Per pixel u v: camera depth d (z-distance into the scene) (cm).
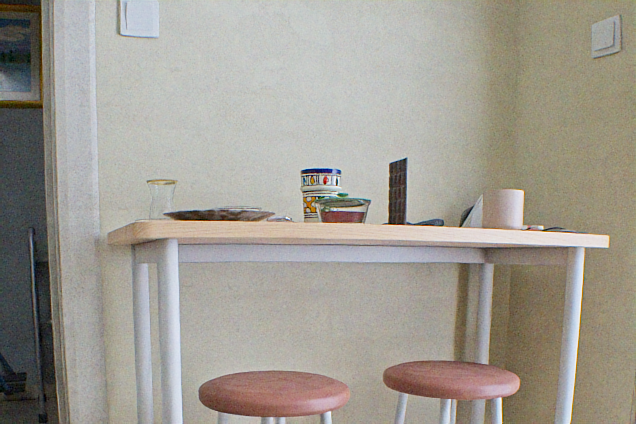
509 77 158.7
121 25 125.9
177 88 133.0
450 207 160.3
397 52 147.3
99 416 140.3
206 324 145.6
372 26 144.0
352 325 157.7
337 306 155.3
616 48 127.7
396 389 134.7
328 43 141.5
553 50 146.0
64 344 136.2
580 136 141.9
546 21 146.7
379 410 165.0
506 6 154.4
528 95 156.3
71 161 127.9
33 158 299.2
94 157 129.3
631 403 135.5
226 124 137.9
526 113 157.8
